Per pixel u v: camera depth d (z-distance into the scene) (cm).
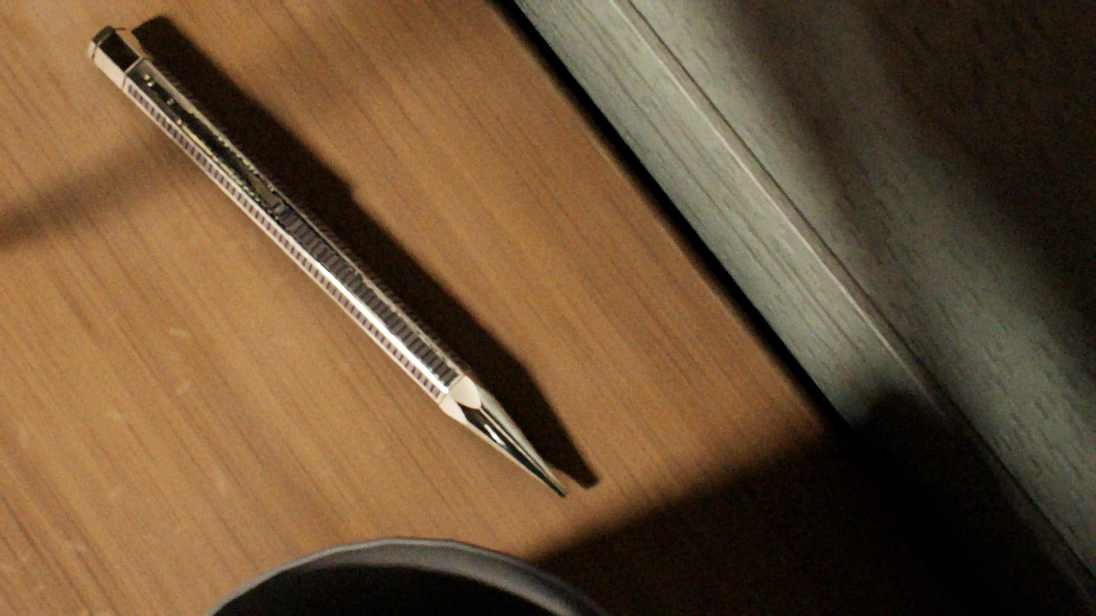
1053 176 21.3
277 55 38.4
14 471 36.4
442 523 36.1
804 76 26.4
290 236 36.6
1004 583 34.0
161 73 37.6
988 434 29.4
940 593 35.6
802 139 28.3
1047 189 21.6
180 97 37.4
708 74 30.4
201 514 36.2
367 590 30.1
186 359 36.9
